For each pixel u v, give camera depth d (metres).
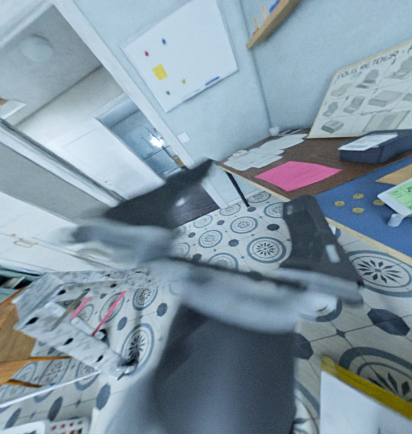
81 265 1.402
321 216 0.106
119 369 0.784
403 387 0.473
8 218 0.930
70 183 1.271
